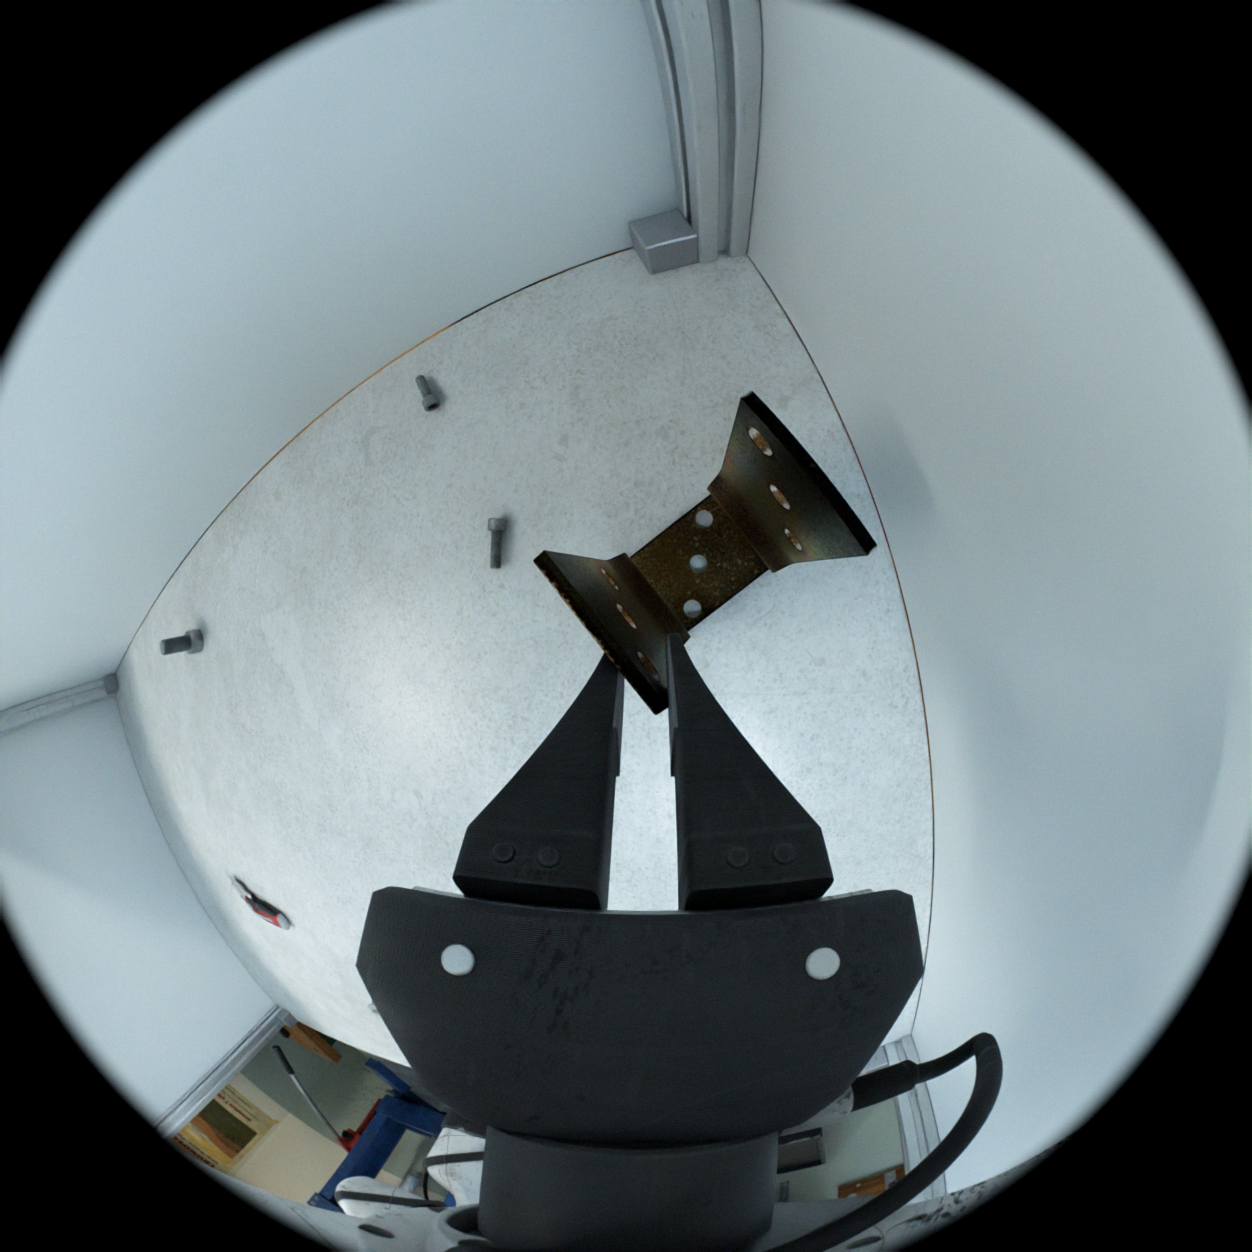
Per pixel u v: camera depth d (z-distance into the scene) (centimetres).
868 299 14.5
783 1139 33.1
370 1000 43.5
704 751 10.0
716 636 28.3
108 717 47.3
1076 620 9.5
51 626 19.4
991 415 10.8
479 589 30.6
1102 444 5.7
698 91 7.4
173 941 40.4
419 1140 59.4
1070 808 10.2
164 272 6.2
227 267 10.1
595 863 7.6
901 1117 17.2
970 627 18.0
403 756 33.8
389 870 36.5
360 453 30.9
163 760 46.4
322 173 8.2
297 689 35.3
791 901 7.3
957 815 22.7
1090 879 7.7
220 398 20.3
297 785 37.4
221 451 26.2
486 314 27.6
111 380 9.0
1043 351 6.4
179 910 47.5
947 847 24.6
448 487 29.9
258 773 38.8
